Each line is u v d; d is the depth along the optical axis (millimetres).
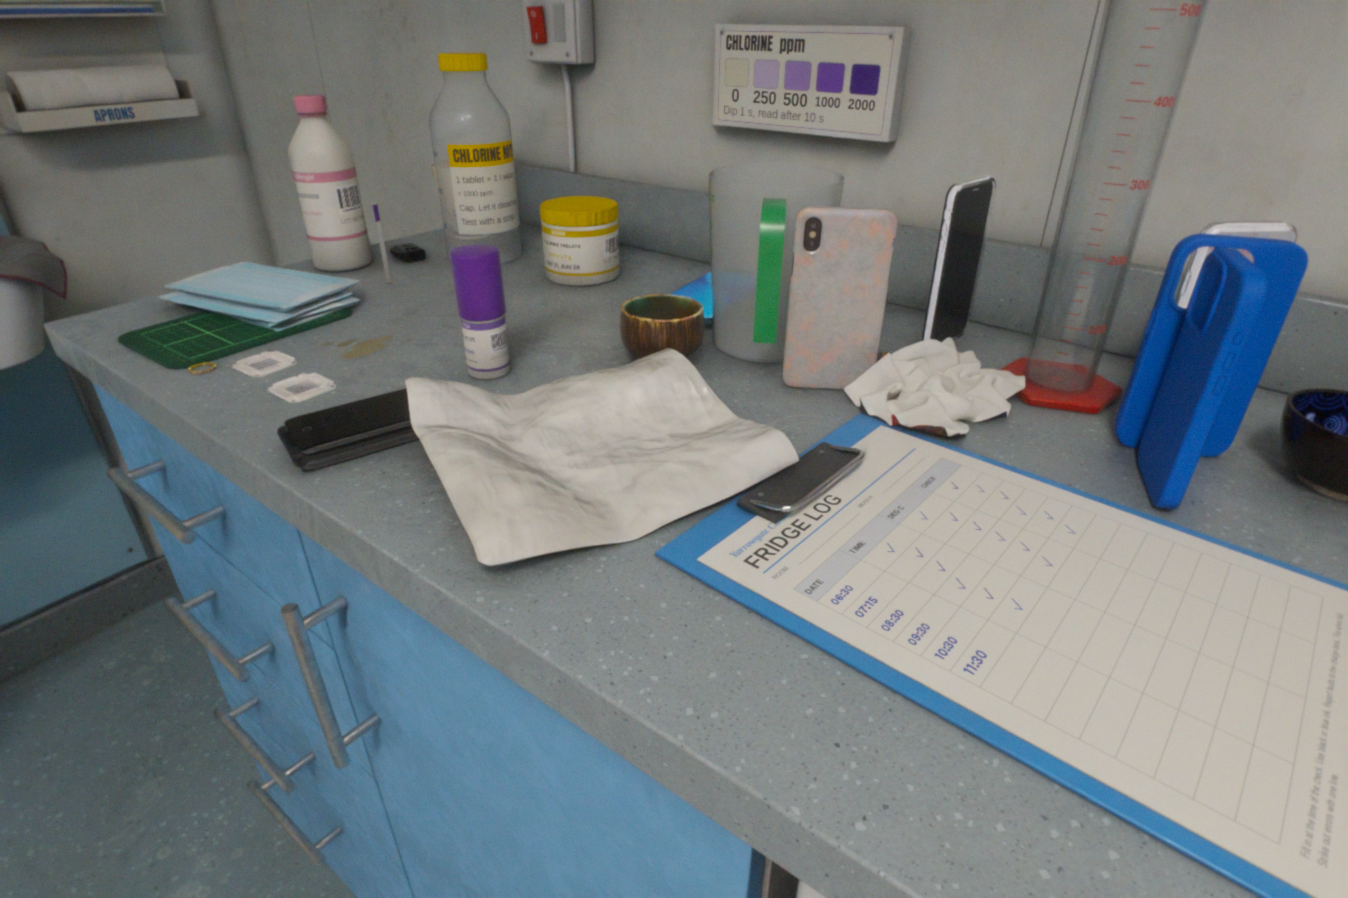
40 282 1063
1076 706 321
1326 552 422
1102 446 528
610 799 412
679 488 449
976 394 579
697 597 387
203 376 621
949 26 669
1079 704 322
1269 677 335
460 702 491
